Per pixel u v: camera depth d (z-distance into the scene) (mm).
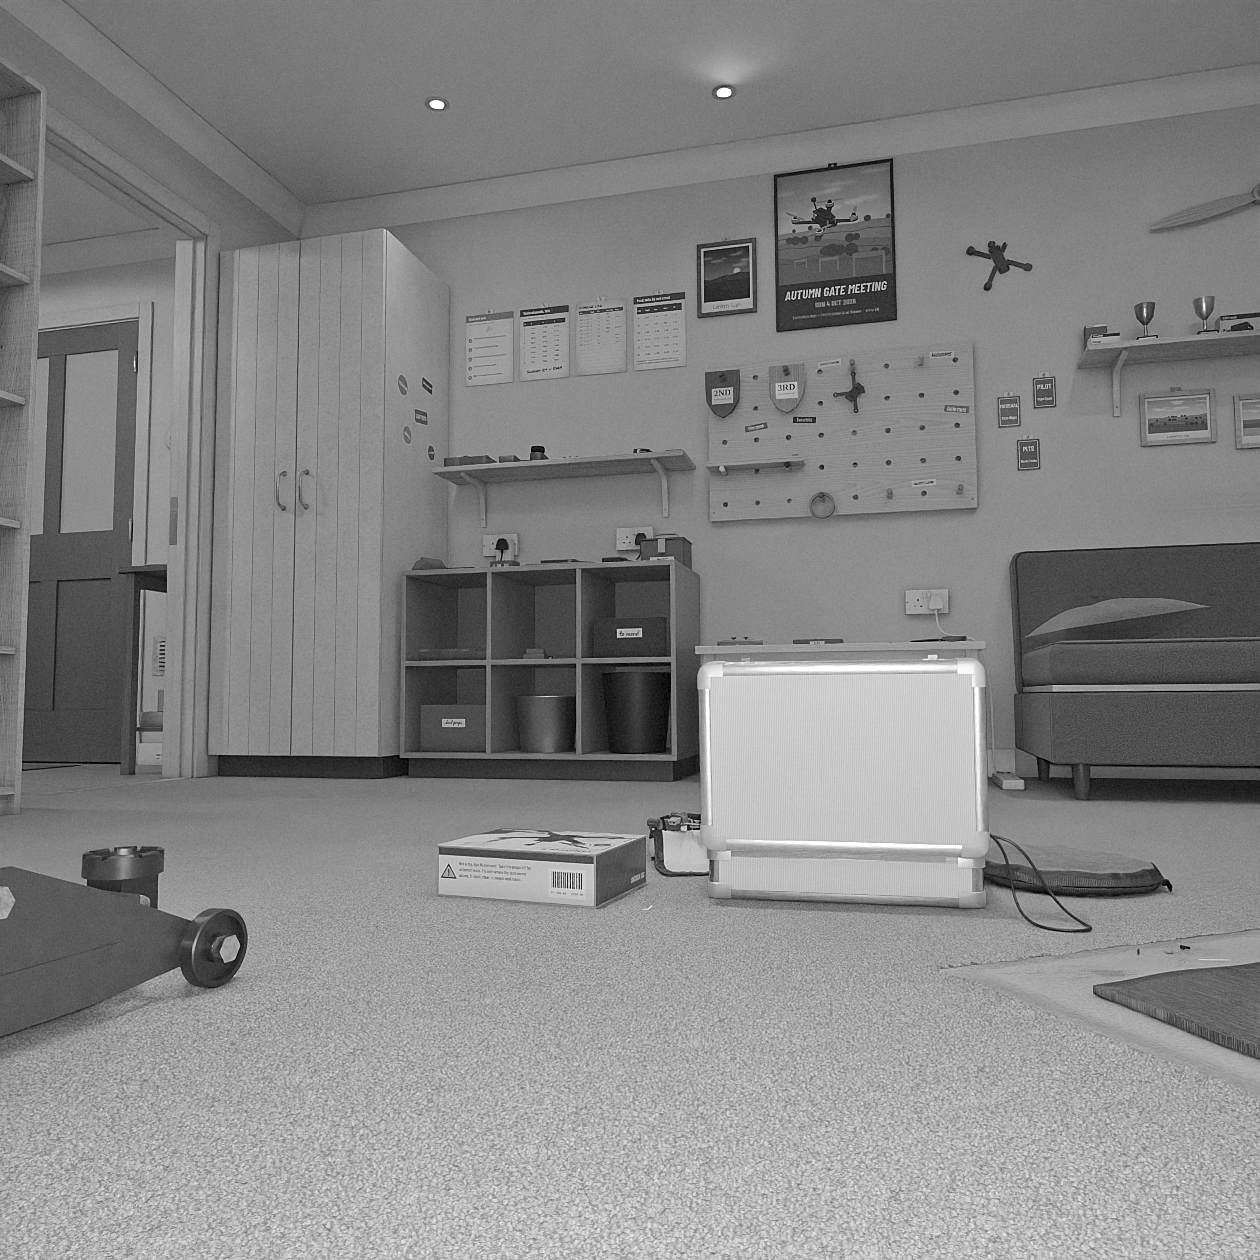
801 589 3629
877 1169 581
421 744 3551
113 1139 627
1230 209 3317
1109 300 3423
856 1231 514
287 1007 894
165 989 952
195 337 3656
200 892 1433
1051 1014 855
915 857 1310
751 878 1358
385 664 3483
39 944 802
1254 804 2499
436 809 2493
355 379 3540
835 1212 533
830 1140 620
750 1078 721
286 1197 553
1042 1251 495
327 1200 549
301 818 2320
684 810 2439
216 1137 629
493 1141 621
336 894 1412
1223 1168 580
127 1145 618
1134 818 2229
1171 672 2530
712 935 1156
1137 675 2552
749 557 3686
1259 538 3255
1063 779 3276
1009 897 1364
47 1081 723
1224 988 900
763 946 1103
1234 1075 720
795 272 3708
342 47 3168
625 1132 633
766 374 3677
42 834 2067
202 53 3194
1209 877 1504
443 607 3842
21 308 2528
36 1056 774
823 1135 627
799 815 1299
